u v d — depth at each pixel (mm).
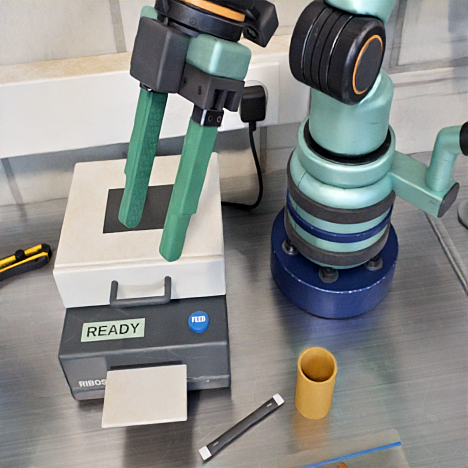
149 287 597
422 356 657
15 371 662
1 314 721
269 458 581
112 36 727
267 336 684
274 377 645
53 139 749
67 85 703
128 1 701
